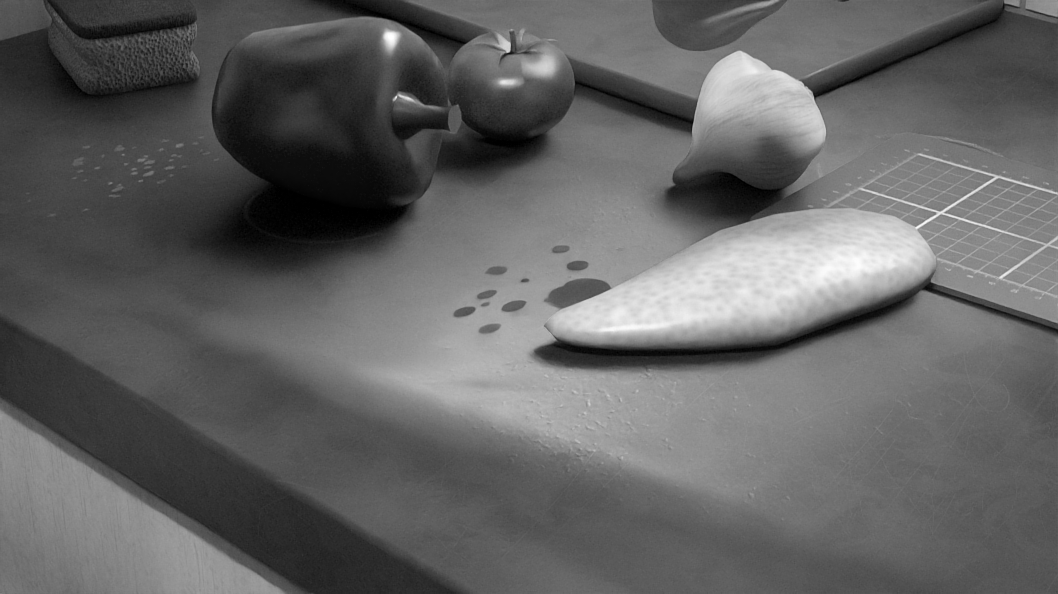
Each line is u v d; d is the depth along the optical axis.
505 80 0.931
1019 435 0.724
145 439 0.754
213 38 1.091
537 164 0.939
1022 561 0.654
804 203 0.892
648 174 0.929
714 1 0.669
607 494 0.690
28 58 1.064
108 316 0.806
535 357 0.776
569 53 1.060
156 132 0.974
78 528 0.830
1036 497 0.688
